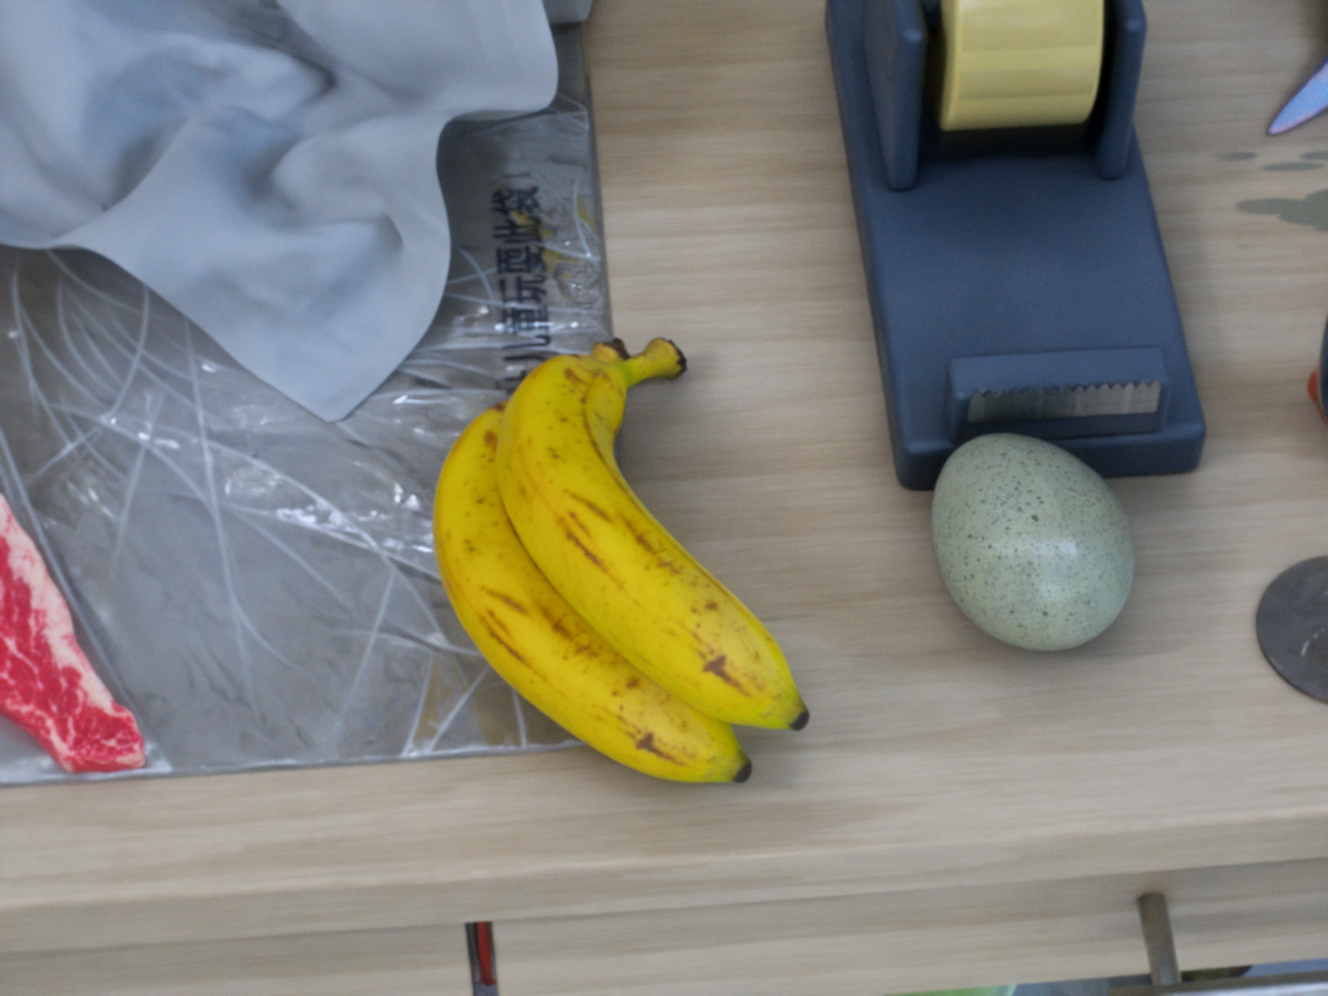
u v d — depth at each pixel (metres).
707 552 1.005
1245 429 1.039
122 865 0.933
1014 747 0.963
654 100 1.126
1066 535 0.941
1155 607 0.995
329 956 1.009
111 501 1.015
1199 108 1.128
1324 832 0.960
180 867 0.933
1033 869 0.961
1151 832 0.949
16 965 0.996
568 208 1.094
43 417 1.034
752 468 1.026
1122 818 0.948
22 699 0.955
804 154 1.111
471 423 0.999
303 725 0.964
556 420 0.953
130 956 0.998
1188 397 1.016
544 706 0.947
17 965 0.996
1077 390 0.982
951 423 0.994
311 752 0.958
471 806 0.947
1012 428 0.996
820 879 0.953
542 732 0.963
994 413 0.987
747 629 0.914
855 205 1.085
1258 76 1.139
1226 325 1.066
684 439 1.033
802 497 1.019
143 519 1.009
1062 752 0.962
